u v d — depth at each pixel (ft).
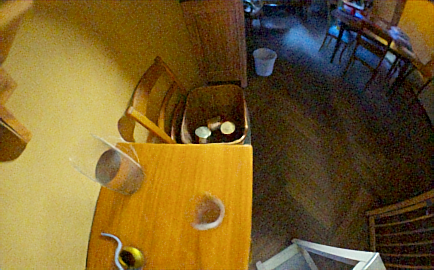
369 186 2.997
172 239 1.046
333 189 3.313
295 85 5.580
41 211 0.653
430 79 2.030
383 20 3.720
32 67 0.611
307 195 3.422
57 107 0.928
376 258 0.578
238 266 0.867
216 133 3.067
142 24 2.060
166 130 3.157
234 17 3.662
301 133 4.428
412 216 1.322
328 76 5.632
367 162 3.385
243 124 2.712
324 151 3.955
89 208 1.208
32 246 0.438
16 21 0.170
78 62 1.097
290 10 11.439
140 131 2.283
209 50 4.706
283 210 3.362
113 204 1.267
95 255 0.957
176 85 2.907
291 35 8.085
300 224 3.066
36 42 0.583
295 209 3.304
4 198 0.341
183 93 3.137
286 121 4.758
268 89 5.657
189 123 2.925
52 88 0.852
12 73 0.436
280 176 3.861
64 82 0.974
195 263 0.918
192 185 1.288
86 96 1.267
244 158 1.349
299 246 2.380
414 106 3.750
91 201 1.256
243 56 4.740
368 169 3.265
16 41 0.391
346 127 4.195
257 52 5.868
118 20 1.526
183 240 1.034
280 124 4.739
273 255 2.792
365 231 2.380
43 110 0.782
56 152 0.917
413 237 1.039
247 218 1.067
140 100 2.038
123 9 1.555
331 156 3.820
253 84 5.926
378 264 0.533
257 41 7.952
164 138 2.303
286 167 3.961
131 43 1.893
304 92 5.313
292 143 4.310
